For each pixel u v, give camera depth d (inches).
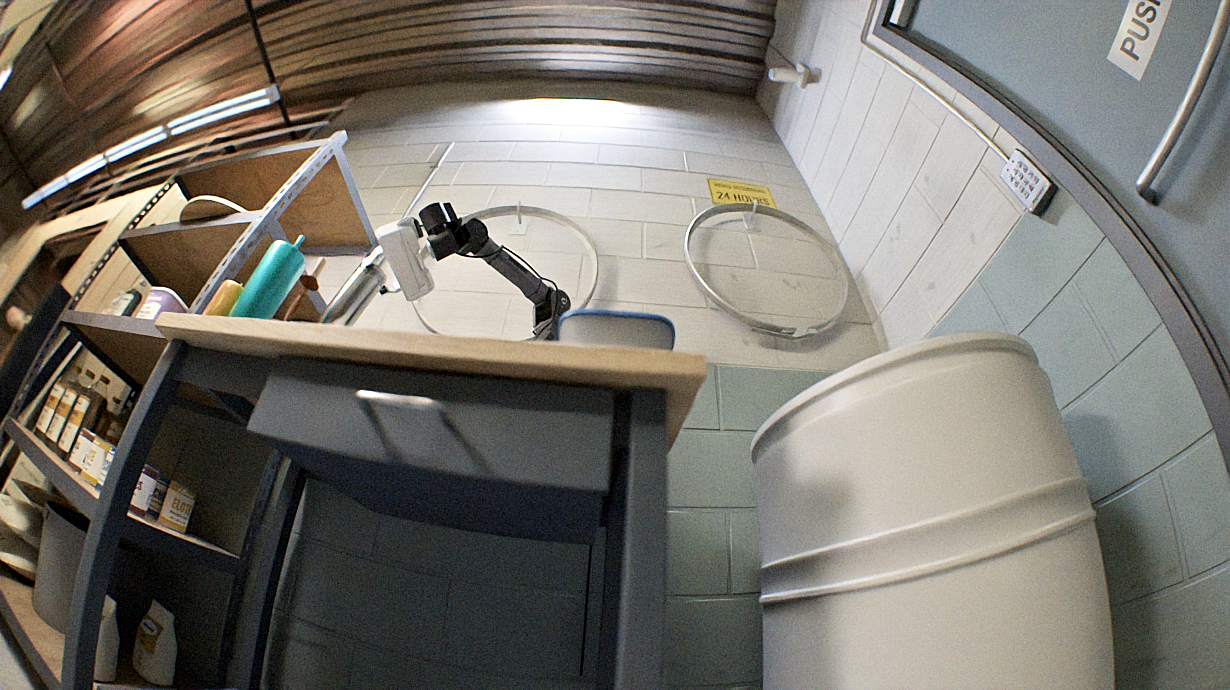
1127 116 10.67
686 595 30.60
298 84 90.14
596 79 96.37
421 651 26.59
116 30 53.67
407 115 83.81
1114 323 14.13
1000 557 10.10
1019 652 7.47
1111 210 13.40
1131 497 10.76
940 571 11.43
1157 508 8.32
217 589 26.06
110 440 25.54
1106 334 14.90
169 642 17.13
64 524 13.49
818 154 63.69
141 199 72.93
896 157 41.83
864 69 45.79
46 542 11.61
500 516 22.08
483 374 18.43
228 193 44.74
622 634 12.27
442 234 32.35
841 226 57.26
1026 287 23.30
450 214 33.65
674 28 83.30
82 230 72.25
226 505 31.49
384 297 49.20
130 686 11.08
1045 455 11.37
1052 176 19.01
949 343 16.01
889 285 45.03
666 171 67.96
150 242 33.68
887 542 13.78
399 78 95.28
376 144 75.10
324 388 17.34
